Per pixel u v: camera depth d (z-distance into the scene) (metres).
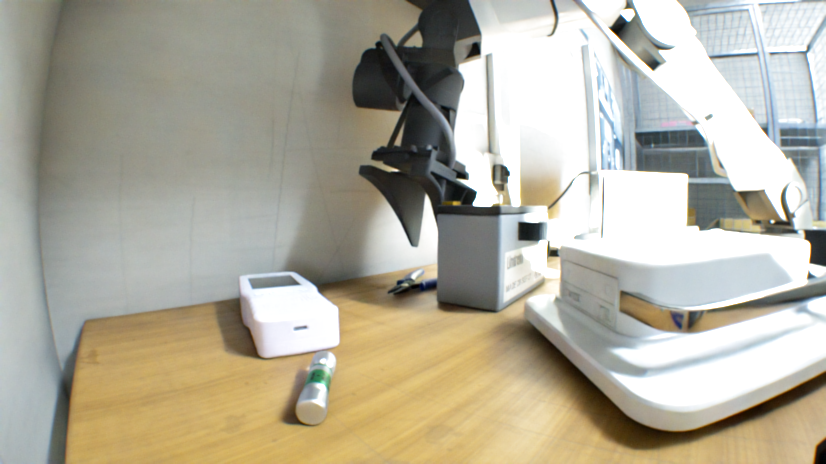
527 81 0.822
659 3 0.283
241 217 0.338
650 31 0.289
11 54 0.104
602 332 0.182
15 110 0.126
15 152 0.134
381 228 0.484
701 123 0.314
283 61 0.358
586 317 0.204
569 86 1.083
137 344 0.193
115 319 0.234
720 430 0.101
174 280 0.289
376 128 0.467
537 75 0.871
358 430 0.130
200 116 0.298
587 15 0.311
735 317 0.124
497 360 0.198
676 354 0.142
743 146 0.295
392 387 0.168
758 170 0.289
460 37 0.340
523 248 0.334
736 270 0.155
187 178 0.295
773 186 0.282
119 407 0.121
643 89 2.191
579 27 0.357
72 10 0.191
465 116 0.621
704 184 1.957
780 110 1.517
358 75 0.368
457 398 0.156
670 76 0.318
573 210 1.118
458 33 0.340
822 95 1.284
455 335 0.242
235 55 0.316
